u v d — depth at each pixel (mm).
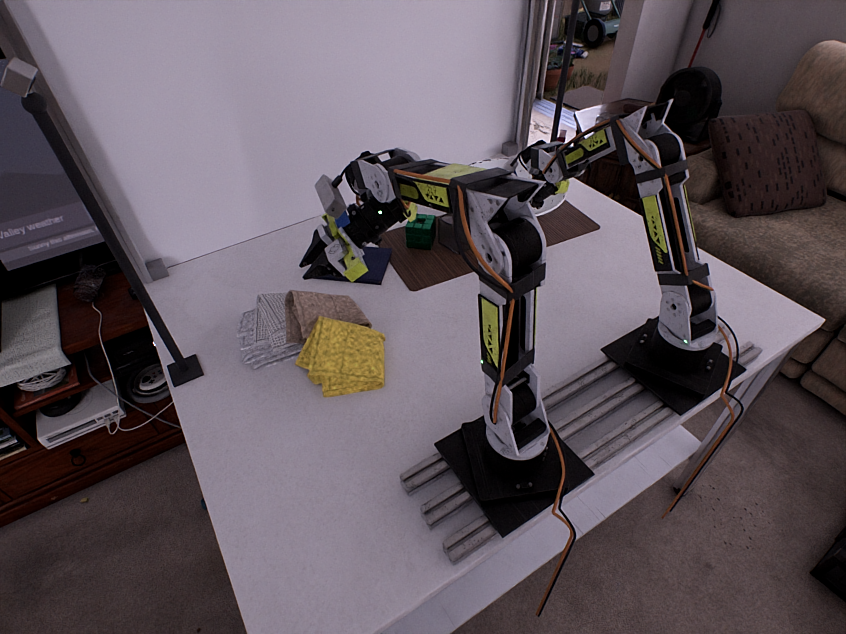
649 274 1193
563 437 851
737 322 1069
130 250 1170
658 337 911
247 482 846
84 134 1021
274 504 816
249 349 1035
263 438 907
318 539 773
